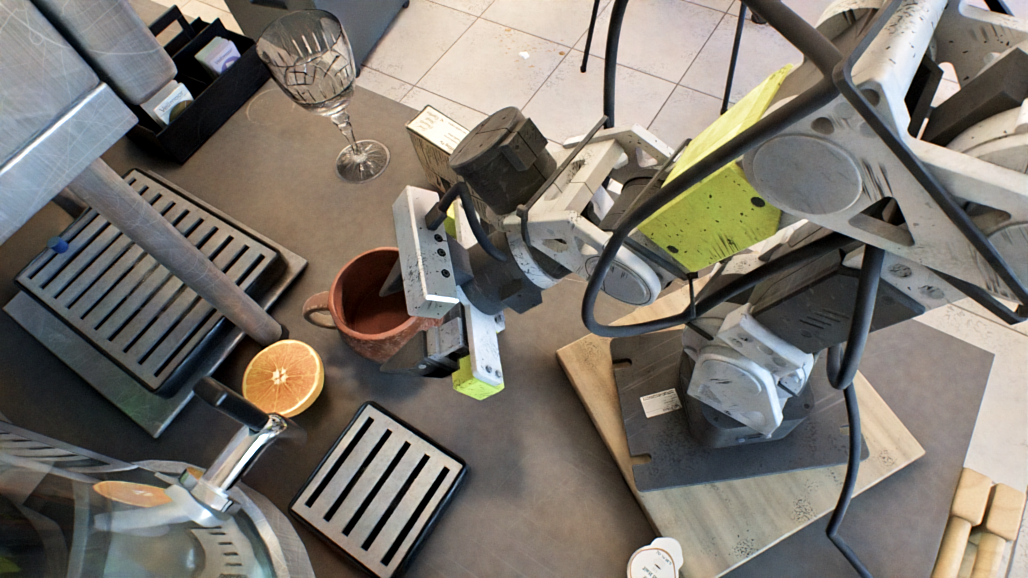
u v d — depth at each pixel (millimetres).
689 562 429
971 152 178
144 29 323
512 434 505
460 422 514
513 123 356
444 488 470
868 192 194
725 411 409
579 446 494
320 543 476
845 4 217
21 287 584
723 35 2021
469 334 414
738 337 322
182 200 621
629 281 331
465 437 507
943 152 173
